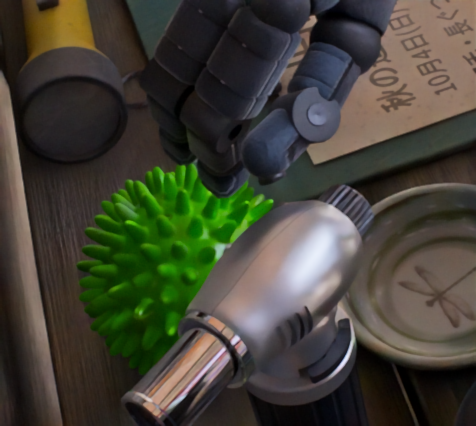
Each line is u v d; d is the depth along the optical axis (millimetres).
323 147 581
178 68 390
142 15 680
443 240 526
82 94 593
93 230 491
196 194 476
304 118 380
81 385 524
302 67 388
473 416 271
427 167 569
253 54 375
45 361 637
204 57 386
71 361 534
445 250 523
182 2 387
